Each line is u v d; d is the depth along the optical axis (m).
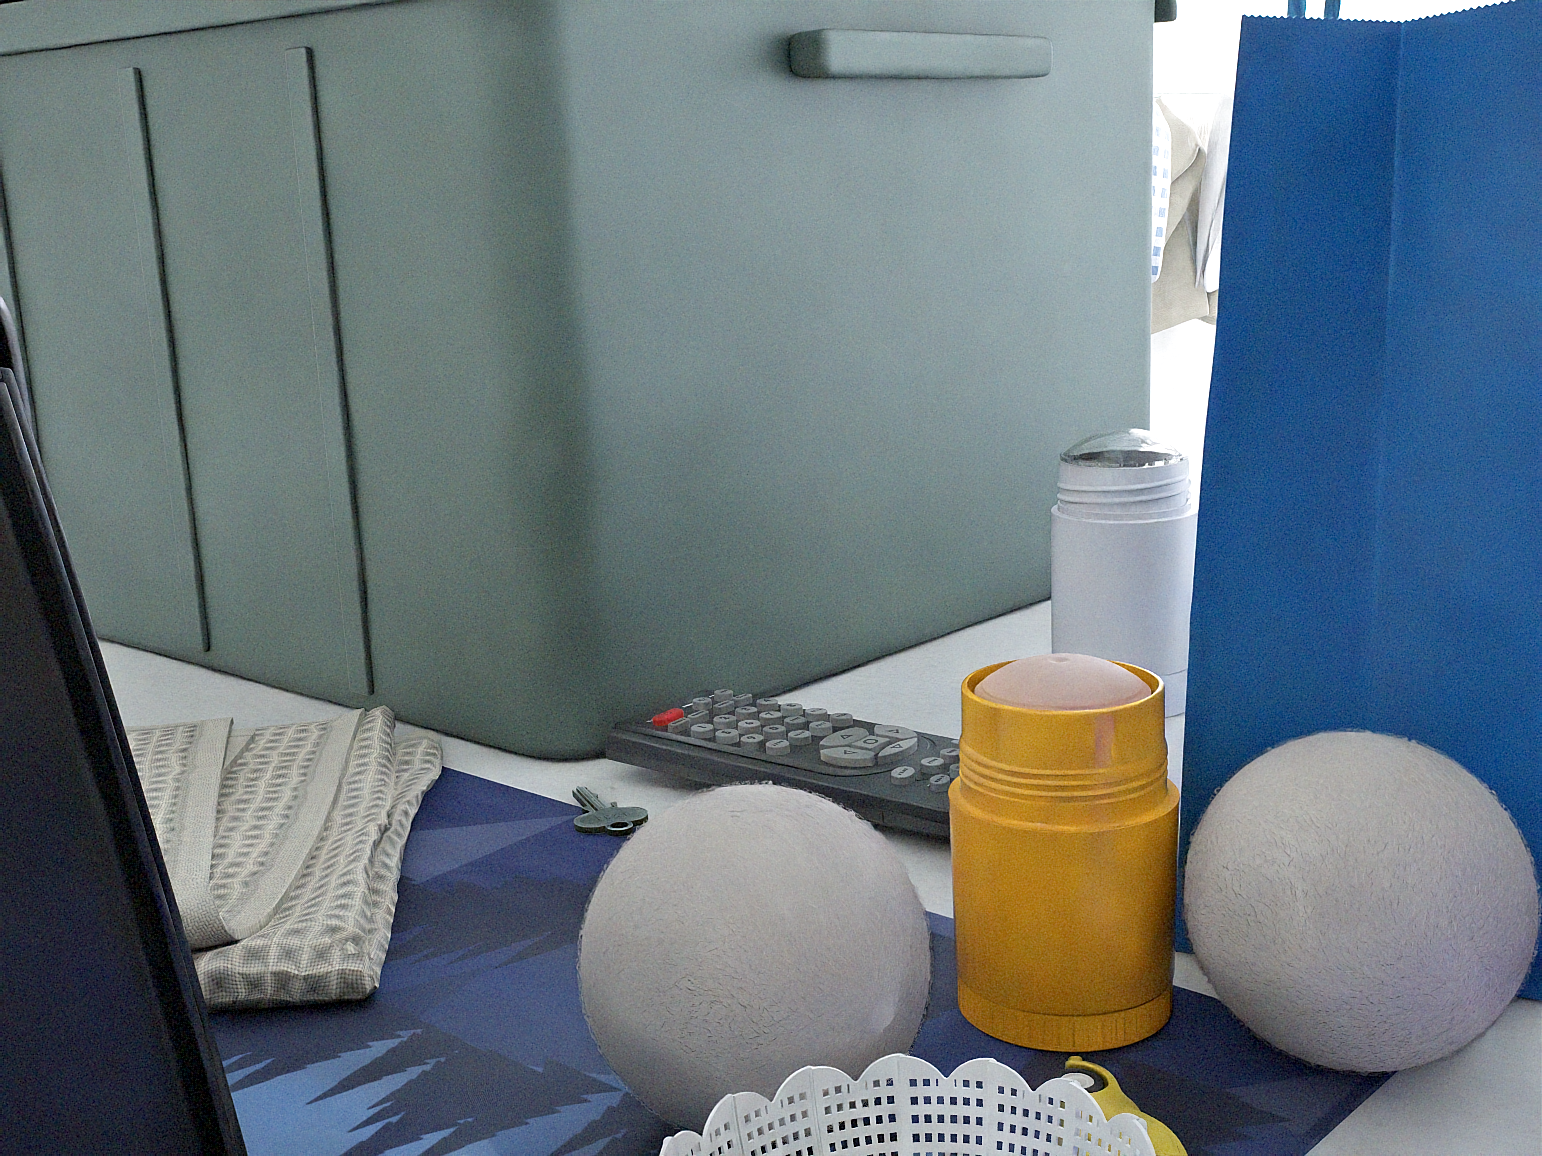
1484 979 0.352
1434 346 0.404
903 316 0.693
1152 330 3.748
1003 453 0.754
